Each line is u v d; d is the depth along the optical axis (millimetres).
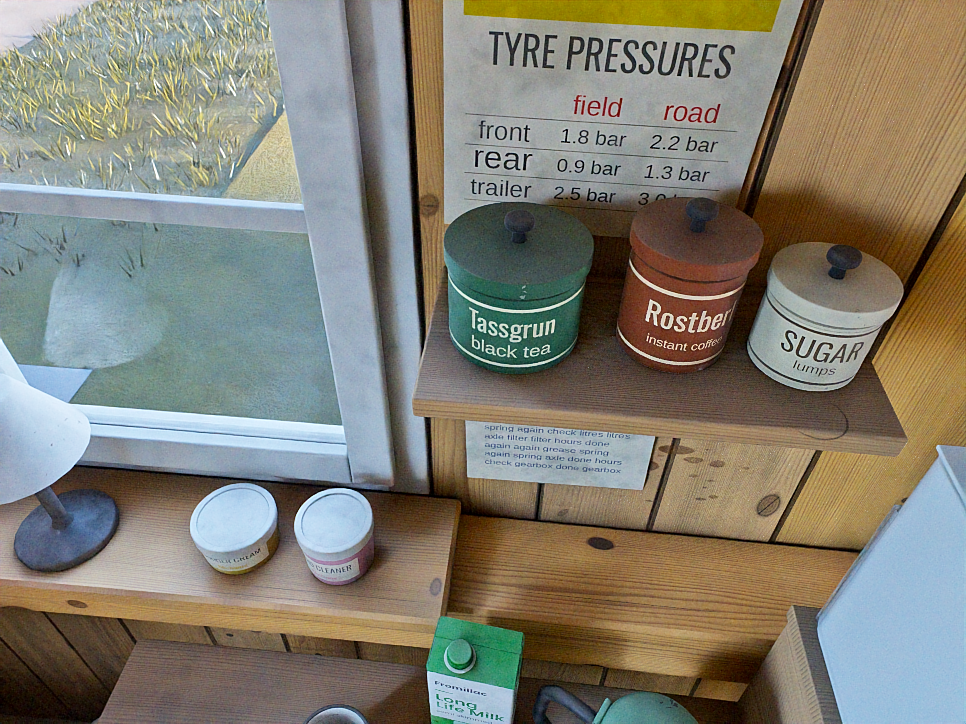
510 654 704
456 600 814
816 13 477
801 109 519
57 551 804
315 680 872
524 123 540
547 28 493
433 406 512
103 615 904
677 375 531
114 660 1344
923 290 615
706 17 478
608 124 534
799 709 680
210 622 889
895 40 482
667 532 891
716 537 887
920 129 520
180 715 842
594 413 501
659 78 508
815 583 837
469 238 507
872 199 560
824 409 506
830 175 550
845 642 619
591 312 586
